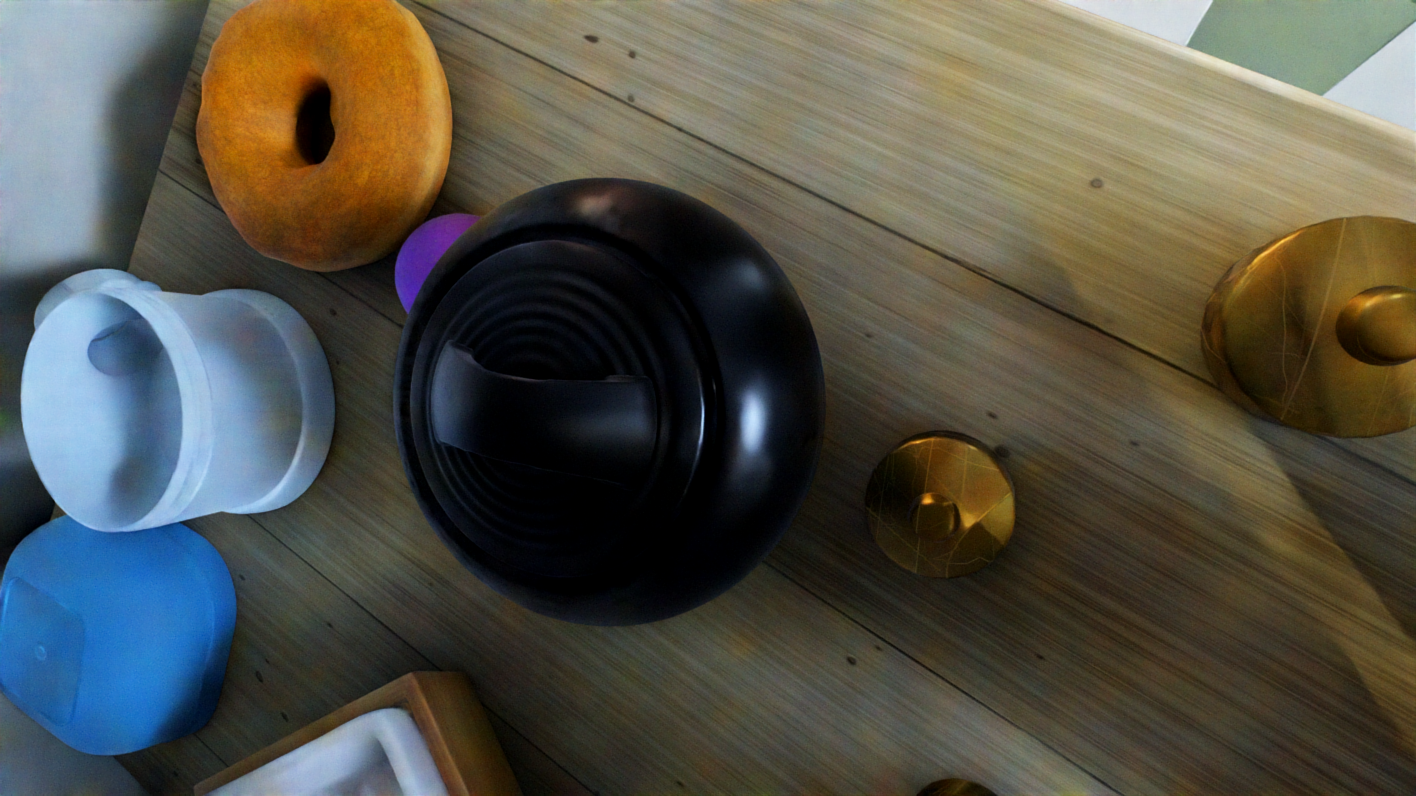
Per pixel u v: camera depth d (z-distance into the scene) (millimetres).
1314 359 172
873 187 230
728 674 257
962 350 225
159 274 341
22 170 366
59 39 352
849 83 231
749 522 172
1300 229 176
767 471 169
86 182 392
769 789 255
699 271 167
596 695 276
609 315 167
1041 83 213
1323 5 461
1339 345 170
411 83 251
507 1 270
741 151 244
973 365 224
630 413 163
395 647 307
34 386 289
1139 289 208
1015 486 222
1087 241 211
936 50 222
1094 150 209
